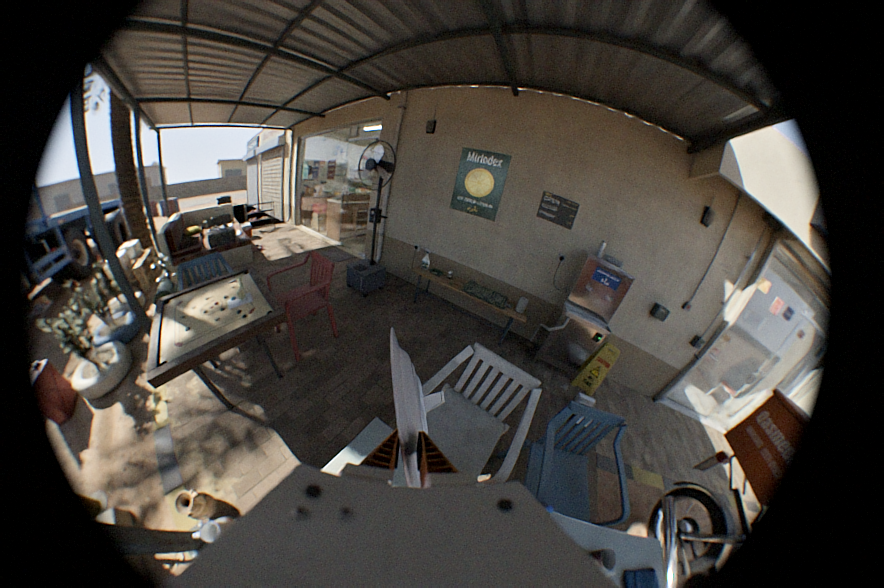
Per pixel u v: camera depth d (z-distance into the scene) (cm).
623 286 126.1
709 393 124.9
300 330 172.1
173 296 70.3
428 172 228.2
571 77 84.7
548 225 178.0
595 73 66.6
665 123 63.0
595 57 52.7
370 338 188.2
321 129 301.9
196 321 66.8
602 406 140.2
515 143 162.8
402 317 228.1
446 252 256.4
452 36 76.8
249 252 252.4
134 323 72.6
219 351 62.6
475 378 99.1
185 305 71.3
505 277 224.9
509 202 192.3
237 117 207.8
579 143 127.6
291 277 249.8
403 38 87.7
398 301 255.2
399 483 39.3
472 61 107.8
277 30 54.0
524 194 180.2
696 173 60.9
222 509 33.3
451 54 102.9
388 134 234.1
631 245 131.7
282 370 128.3
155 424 41.9
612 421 59.0
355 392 133.2
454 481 6.5
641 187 107.2
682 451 68.1
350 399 126.8
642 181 104.5
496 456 102.2
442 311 254.7
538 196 172.9
